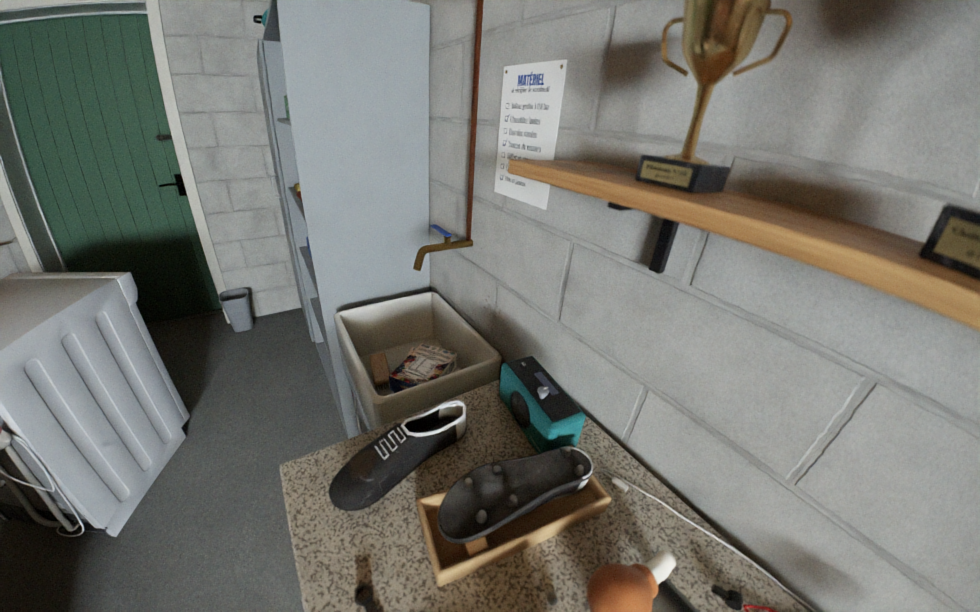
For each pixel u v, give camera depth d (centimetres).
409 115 107.6
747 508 50.9
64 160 169.3
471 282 112.9
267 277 248.2
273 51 143.8
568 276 74.8
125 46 164.3
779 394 44.5
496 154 86.8
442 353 115.4
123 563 104.2
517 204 84.1
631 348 64.6
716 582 46.3
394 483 55.5
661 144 51.2
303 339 235.7
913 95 27.3
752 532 50.7
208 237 214.2
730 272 47.0
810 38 33.1
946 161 26.5
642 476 62.3
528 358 75.4
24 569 91.7
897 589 34.4
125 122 180.6
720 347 50.3
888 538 35.3
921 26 24.9
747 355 47.2
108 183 188.0
